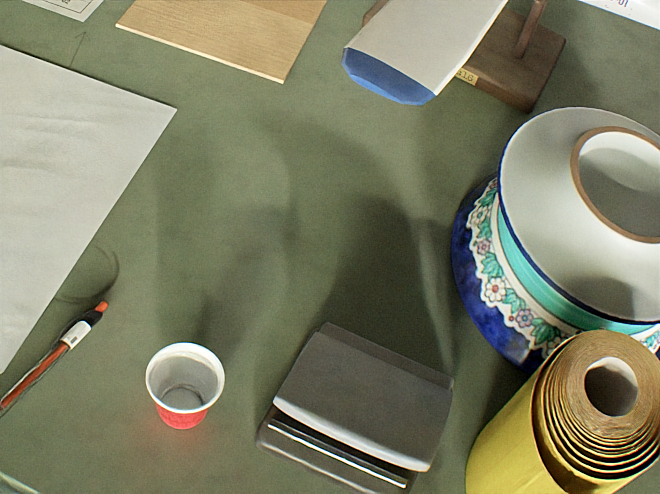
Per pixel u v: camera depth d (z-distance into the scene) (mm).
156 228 633
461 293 592
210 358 502
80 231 625
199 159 686
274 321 578
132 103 727
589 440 394
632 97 774
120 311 578
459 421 520
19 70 750
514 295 554
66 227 627
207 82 754
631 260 495
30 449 495
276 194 663
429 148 708
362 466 478
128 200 651
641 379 418
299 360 489
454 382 543
